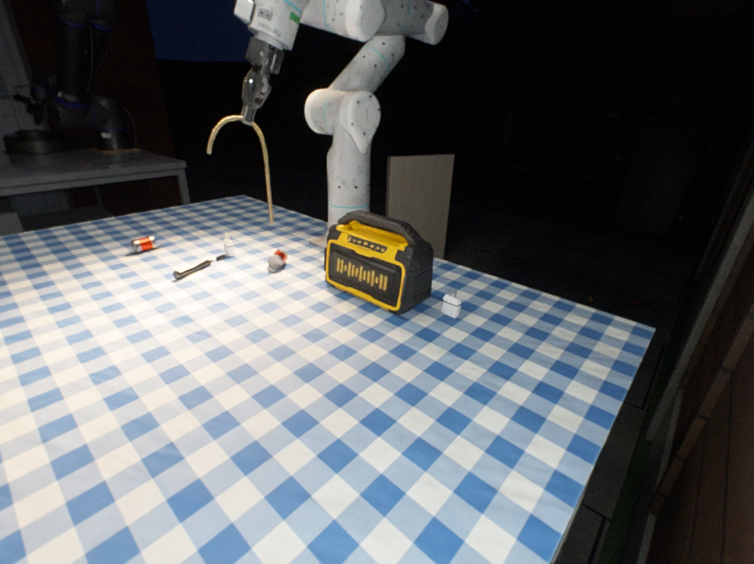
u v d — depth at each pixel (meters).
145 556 0.380
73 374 0.621
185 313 0.800
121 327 0.747
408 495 0.444
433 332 0.756
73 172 1.696
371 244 0.810
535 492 0.451
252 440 0.510
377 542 0.396
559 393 0.605
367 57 1.071
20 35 2.895
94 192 3.268
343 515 0.421
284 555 0.383
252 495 0.440
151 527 0.405
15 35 2.989
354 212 0.850
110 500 0.431
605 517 1.143
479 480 0.464
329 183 1.091
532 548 0.394
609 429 0.541
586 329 0.778
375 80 1.088
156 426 0.528
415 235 0.774
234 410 0.558
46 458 0.478
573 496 0.447
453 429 0.534
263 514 0.420
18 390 0.585
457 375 0.639
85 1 1.752
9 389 0.586
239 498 0.436
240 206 1.576
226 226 1.333
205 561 0.377
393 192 2.578
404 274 0.762
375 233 0.864
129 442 0.503
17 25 2.868
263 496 0.439
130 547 0.387
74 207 3.467
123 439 0.507
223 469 0.469
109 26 1.920
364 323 0.780
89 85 2.099
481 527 0.413
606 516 1.146
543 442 0.517
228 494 0.440
